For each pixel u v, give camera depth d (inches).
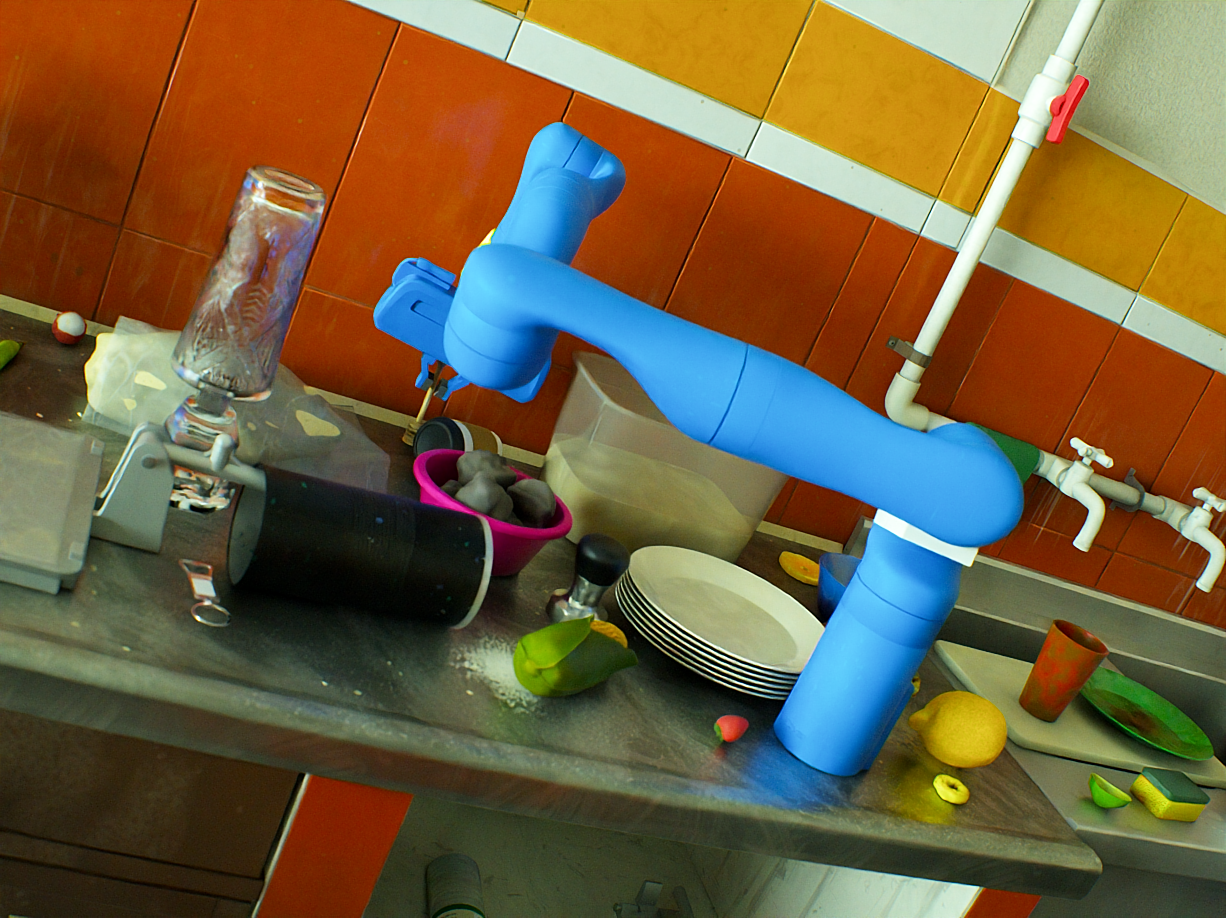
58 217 53.61
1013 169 62.12
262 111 54.03
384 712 38.66
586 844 66.96
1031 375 69.58
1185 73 64.58
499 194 58.19
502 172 57.80
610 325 41.67
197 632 38.35
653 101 58.14
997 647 73.00
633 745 43.00
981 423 70.04
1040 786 53.18
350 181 56.26
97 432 47.45
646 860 67.79
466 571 42.98
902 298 65.57
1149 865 52.92
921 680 58.71
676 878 67.34
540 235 47.20
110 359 48.94
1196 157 66.87
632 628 51.33
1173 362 71.75
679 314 62.85
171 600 39.33
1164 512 73.70
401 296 55.15
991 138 63.05
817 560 68.22
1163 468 74.84
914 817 46.06
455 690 41.58
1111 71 63.48
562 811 40.15
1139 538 76.64
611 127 58.17
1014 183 62.43
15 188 52.64
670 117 58.64
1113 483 72.21
